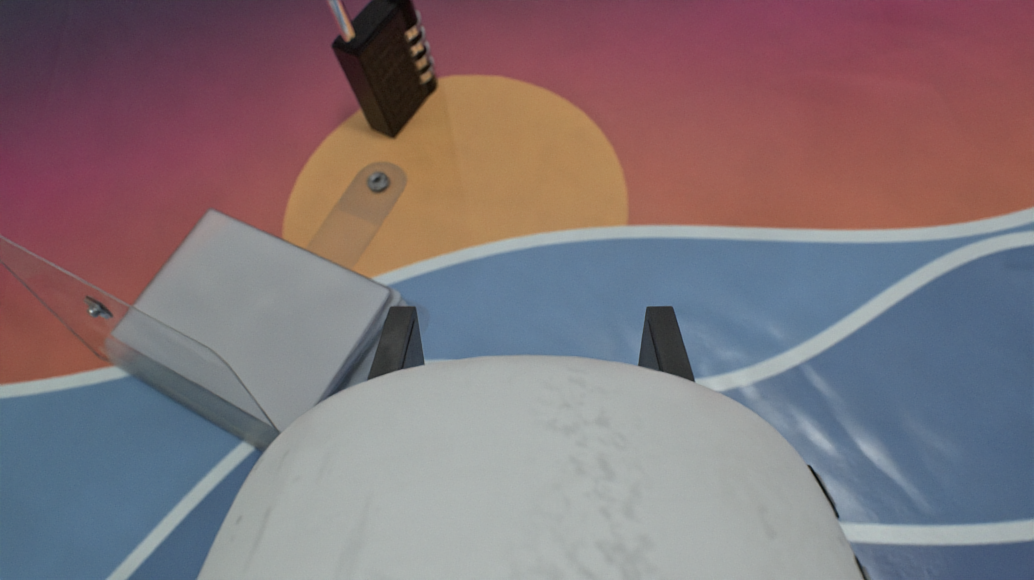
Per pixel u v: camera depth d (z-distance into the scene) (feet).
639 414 0.197
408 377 0.222
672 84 1.078
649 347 0.312
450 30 1.196
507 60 1.145
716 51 1.102
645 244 0.944
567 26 1.168
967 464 0.759
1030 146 0.949
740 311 0.881
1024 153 0.945
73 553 0.827
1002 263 0.870
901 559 0.722
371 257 0.986
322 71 1.184
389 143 1.086
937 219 0.911
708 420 0.205
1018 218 0.898
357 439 0.197
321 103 1.147
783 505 0.186
